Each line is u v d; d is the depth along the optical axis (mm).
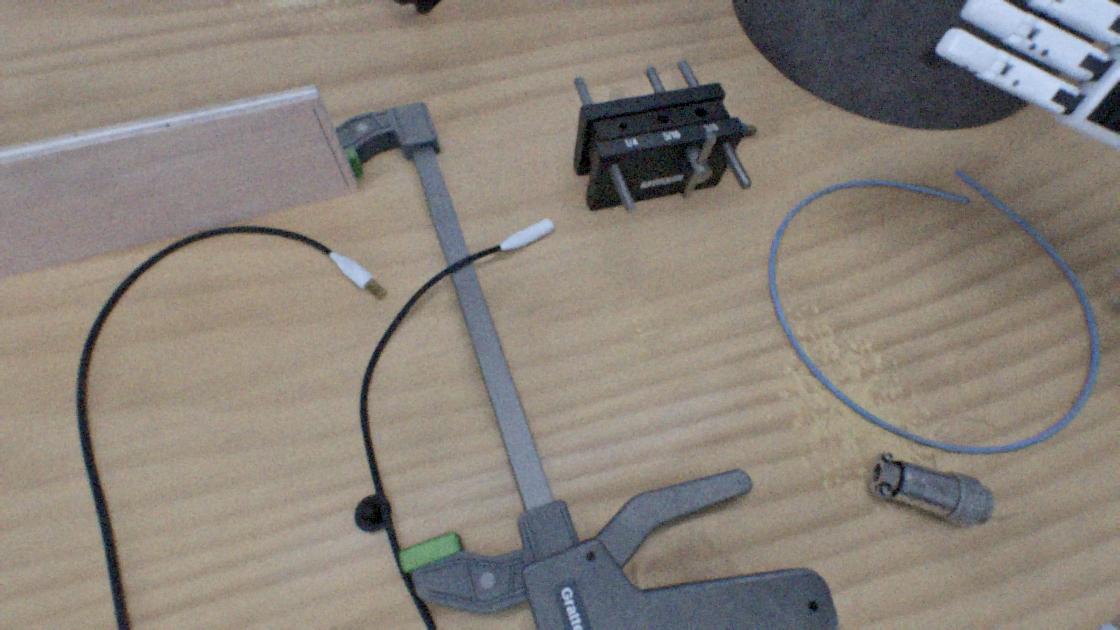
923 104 467
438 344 378
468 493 337
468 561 297
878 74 457
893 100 471
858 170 467
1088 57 313
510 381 352
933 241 439
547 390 368
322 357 369
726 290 409
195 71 473
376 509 311
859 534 340
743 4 528
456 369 371
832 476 354
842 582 327
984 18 305
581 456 351
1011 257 437
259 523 324
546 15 530
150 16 499
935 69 438
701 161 383
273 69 479
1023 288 425
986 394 385
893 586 328
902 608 323
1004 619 324
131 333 369
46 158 317
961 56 314
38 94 453
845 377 384
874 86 467
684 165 396
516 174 445
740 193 449
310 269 397
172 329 372
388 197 428
